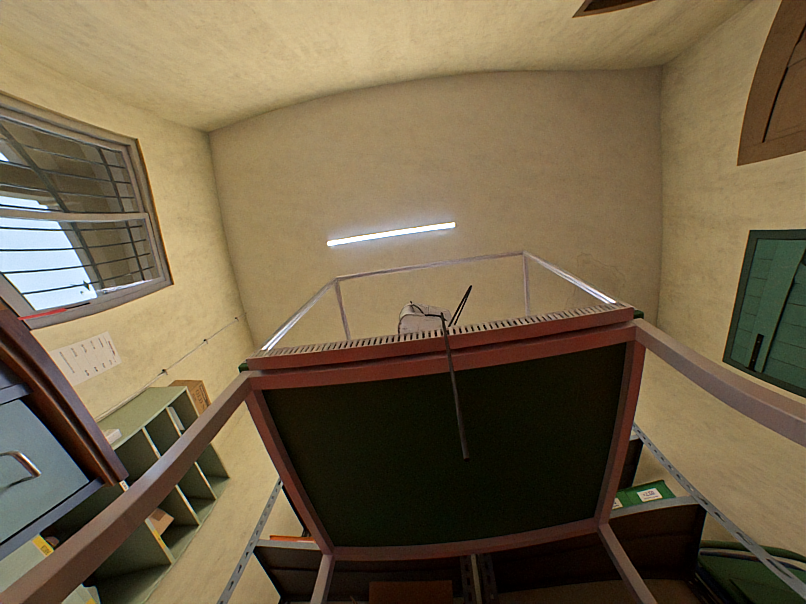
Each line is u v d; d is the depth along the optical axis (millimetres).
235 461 2151
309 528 818
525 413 716
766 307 1823
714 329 2250
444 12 1454
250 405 683
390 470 773
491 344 656
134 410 1452
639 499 1035
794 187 1661
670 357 502
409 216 2831
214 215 2711
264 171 2712
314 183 2749
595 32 1755
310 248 2923
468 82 2471
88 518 1237
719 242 2109
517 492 799
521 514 831
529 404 709
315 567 1113
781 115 1553
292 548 1030
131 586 1301
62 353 1293
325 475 786
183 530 1501
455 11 1453
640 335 600
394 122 2590
